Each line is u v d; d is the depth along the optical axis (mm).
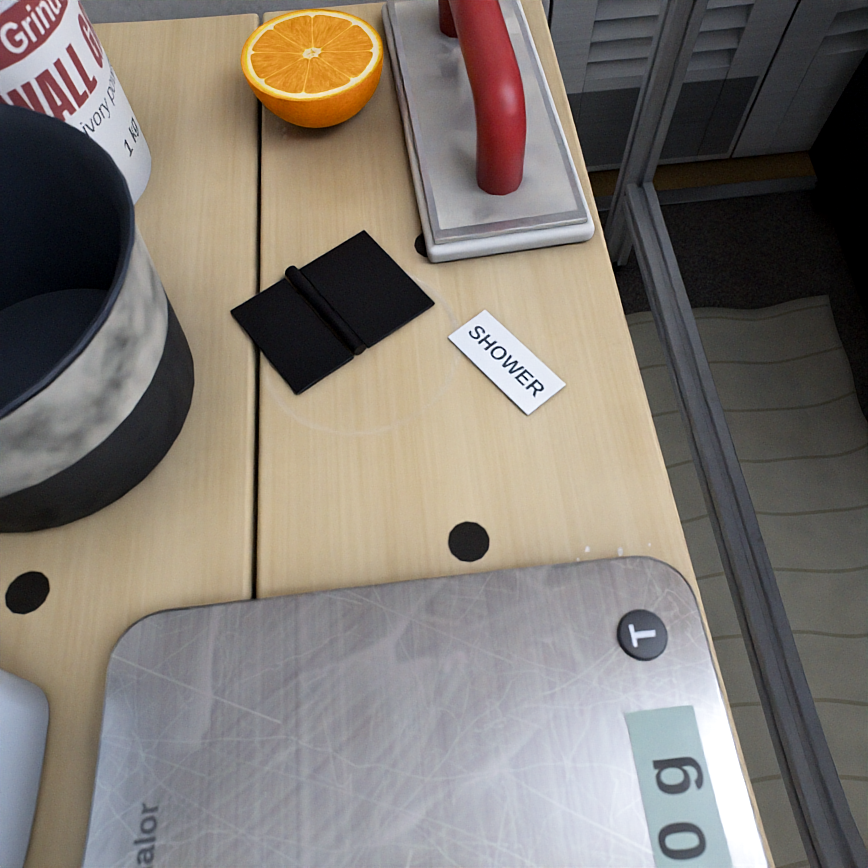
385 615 265
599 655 257
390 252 365
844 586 1038
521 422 320
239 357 338
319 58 376
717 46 1186
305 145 400
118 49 439
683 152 1383
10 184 297
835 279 1283
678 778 239
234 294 355
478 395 326
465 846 232
